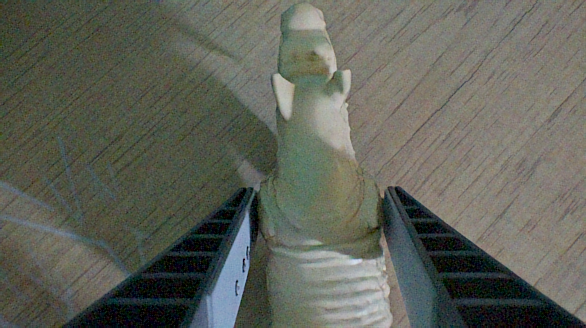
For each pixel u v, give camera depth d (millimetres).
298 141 135
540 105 181
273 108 185
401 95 184
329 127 136
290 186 130
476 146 178
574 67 185
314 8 148
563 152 176
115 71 191
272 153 180
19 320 168
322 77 142
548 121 180
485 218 171
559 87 183
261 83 188
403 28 192
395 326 163
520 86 184
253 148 181
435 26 192
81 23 198
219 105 186
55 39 196
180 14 197
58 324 167
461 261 100
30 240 175
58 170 181
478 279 90
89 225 176
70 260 172
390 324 131
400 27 192
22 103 189
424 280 92
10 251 174
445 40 190
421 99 184
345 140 139
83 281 170
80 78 191
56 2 201
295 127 137
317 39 146
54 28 197
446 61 187
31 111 188
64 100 189
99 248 173
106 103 188
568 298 163
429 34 191
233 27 195
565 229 169
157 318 84
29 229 176
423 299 93
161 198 177
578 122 179
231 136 183
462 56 188
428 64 187
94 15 198
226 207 132
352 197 129
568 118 180
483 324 82
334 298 124
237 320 165
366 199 134
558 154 176
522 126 180
